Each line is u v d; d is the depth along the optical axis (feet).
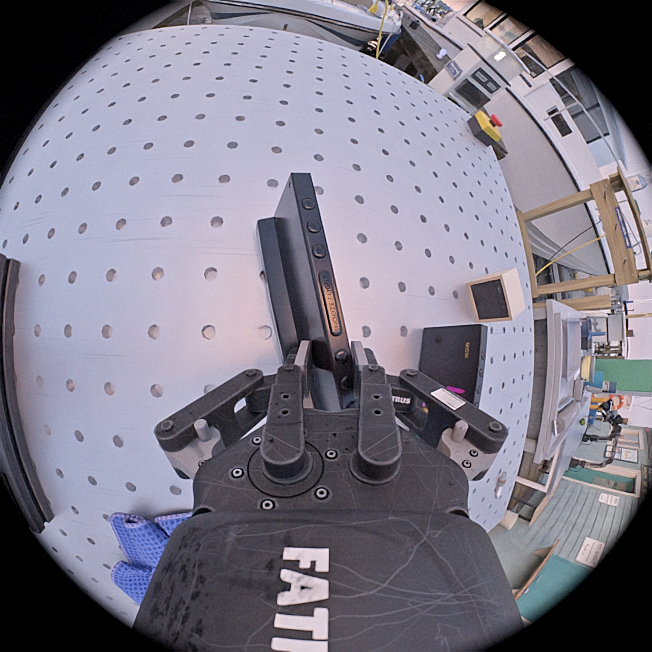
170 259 0.551
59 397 0.378
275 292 0.598
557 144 3.543
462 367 0.647
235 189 0.624
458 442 0.228
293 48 0.724
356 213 0.778
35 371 0.339
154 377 0.521
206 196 0.590
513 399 1.162
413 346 0.837
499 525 6.092
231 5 1.382
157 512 0.466
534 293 4.386
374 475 0.168
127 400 0.482
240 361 0.616
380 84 0.927
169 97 0.507
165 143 0.526
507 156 5.707
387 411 0.239
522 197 6.253
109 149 0.437
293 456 0.172
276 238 0.598
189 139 0.559
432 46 4.462
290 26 2.228
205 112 0.574
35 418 0.317
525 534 4.882
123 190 0.480
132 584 0.287
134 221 0.503
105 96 0.371
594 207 3.773
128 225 0.496
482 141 1.308
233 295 0.617
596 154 4.035
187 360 0.561
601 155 3.864
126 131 0.455
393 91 0.961
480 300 0.946
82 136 0.368
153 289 0.531
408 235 0.862
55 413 0.363
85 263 0.438
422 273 0.875
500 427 0.204
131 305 0.504
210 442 0.233
